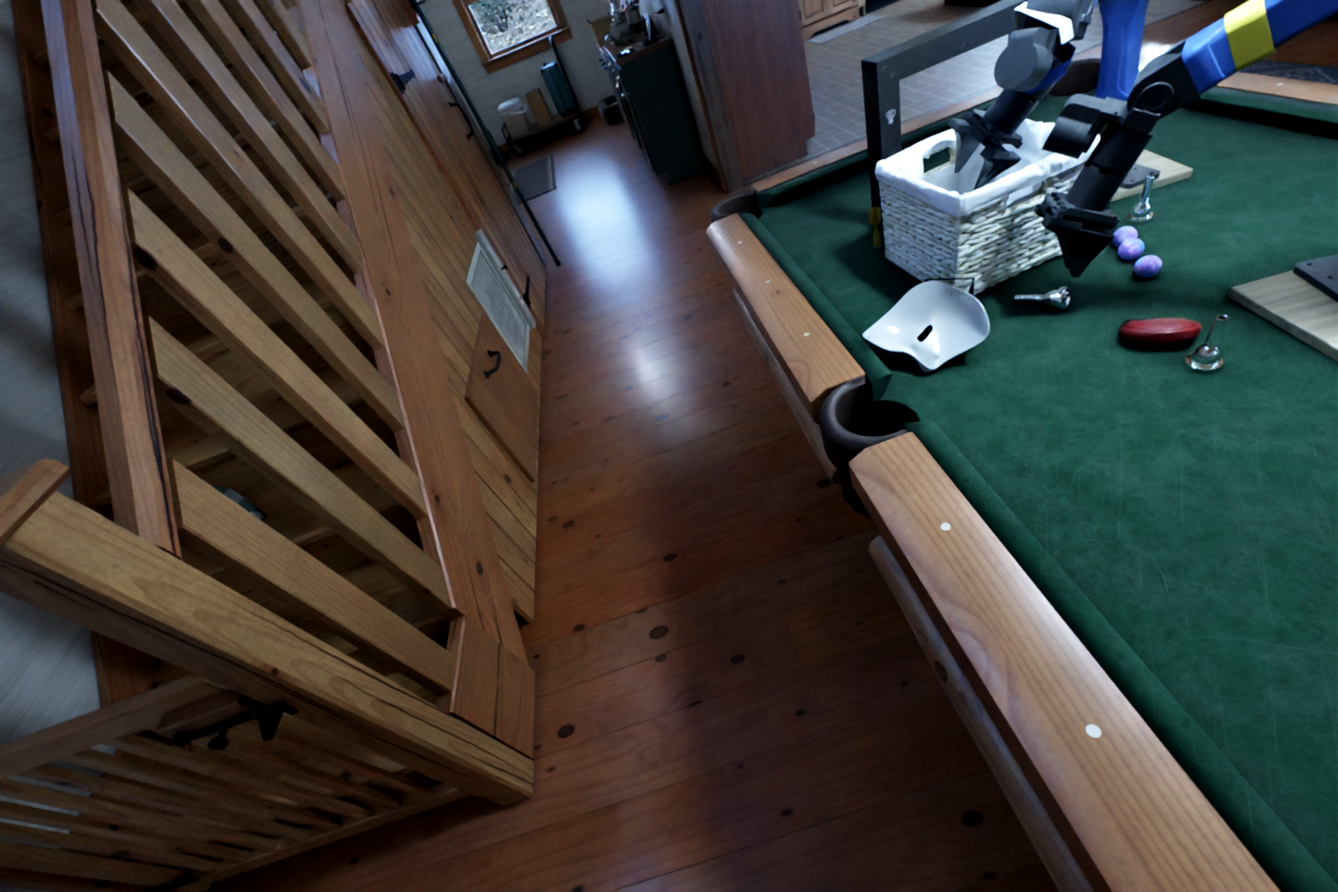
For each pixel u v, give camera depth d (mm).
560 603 1766
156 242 908
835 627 1439
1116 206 1075
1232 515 607
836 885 1076
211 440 1573
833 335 979
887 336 938
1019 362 863
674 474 2026
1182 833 414
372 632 1056
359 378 1313
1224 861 397
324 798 1240
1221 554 583
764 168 3918
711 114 3513
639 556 1804
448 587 1348
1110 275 941
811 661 1396
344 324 1629
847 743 1243
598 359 2779
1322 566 548
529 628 1733
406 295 1689
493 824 1350
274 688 858
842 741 1248
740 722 1344
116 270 823
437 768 1158
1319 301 753
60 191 1760
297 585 930
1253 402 695
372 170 1777
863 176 1529
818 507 1726
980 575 597
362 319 1416
